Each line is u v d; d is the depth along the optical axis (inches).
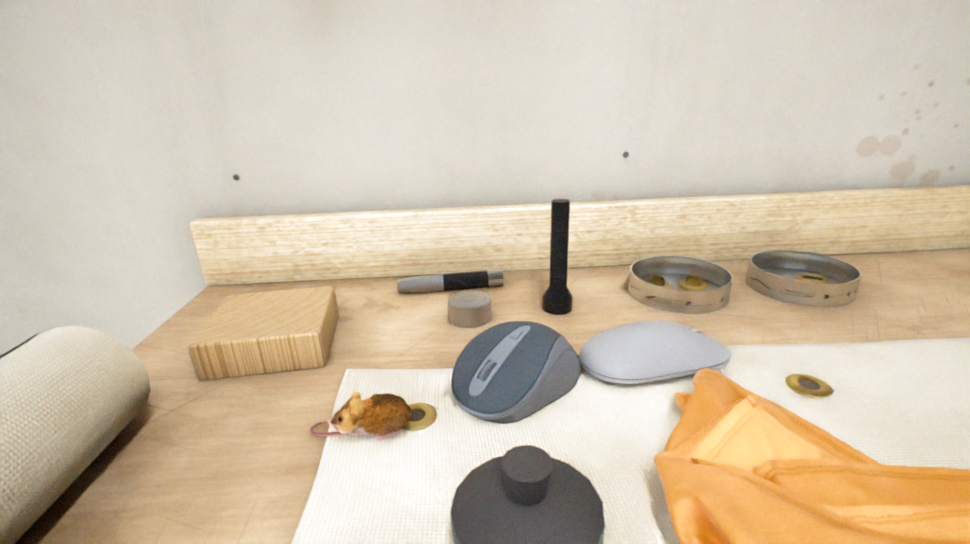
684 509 8.34
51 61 17.72
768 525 7.73
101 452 11.36
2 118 18.36
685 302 16.78
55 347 10.52
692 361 12.95
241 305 15.83
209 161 19.40
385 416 11.16
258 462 10.90
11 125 18.48
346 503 9.71
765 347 14.64
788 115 19.99
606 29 18.35
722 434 10.13
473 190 20.47
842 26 18.77
